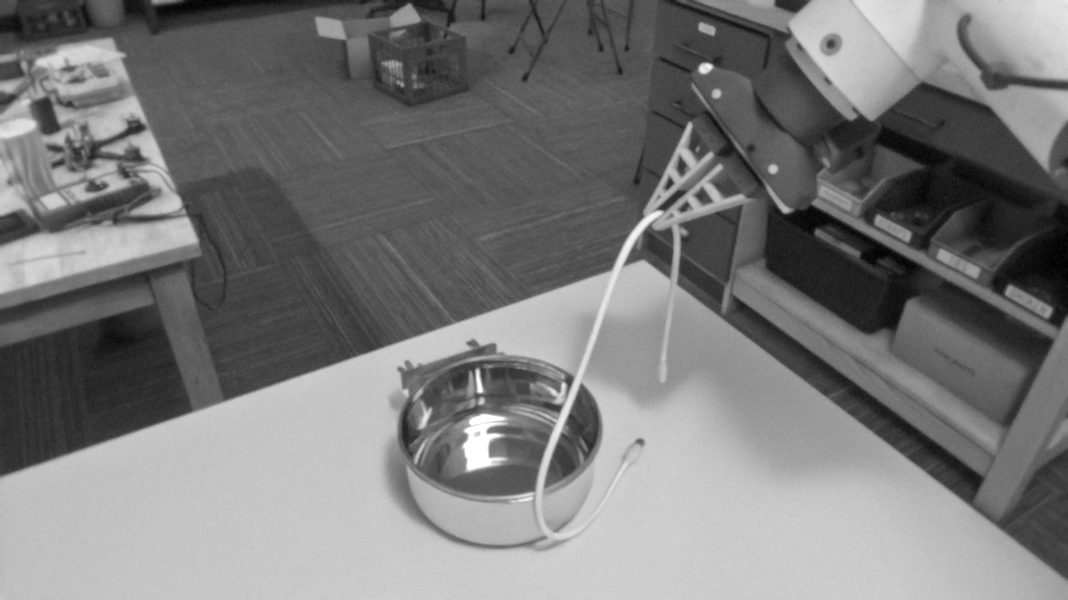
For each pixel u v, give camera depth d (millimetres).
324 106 3514
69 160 1314
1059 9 331
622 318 815
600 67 3970
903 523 595
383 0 5006
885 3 408
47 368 1997
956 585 548
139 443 662
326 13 4821
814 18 435
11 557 563
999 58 354
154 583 548
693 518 600
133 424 1831
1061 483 1686
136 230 1140
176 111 3473
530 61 4043
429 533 588
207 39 4383
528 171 2963
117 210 1172
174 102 3566
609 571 561
